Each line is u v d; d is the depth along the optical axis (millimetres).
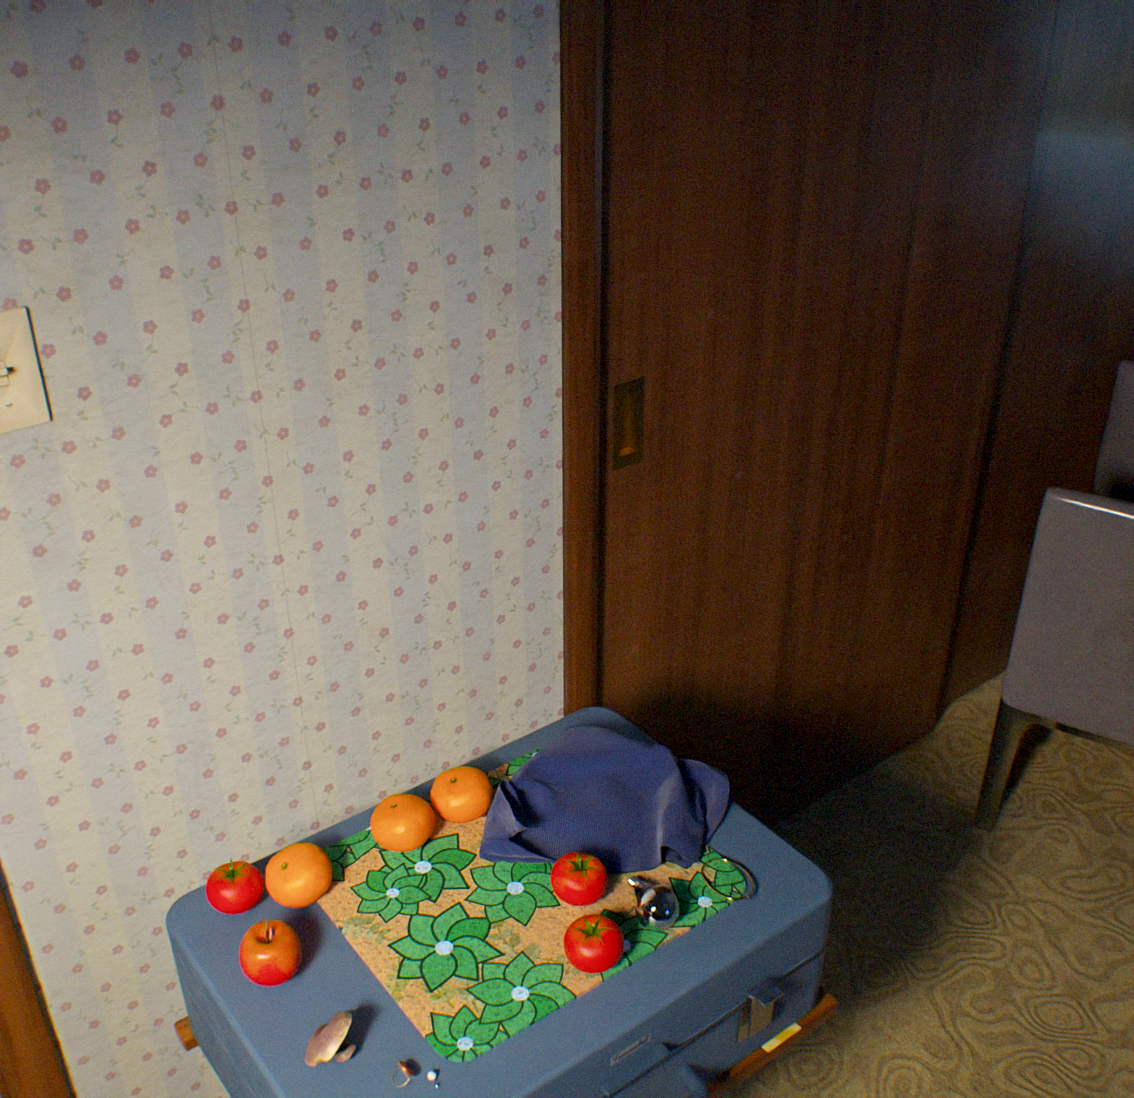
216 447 1320
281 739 1534
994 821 2387
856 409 1997
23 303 1139
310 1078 1126
